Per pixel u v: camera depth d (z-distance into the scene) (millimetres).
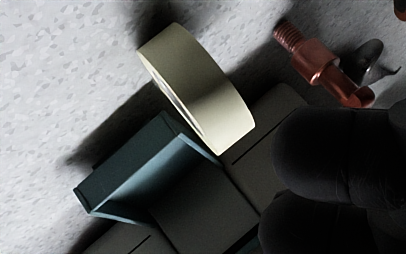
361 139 113
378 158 110
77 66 199
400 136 108
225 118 192
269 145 315
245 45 274
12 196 240
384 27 397
